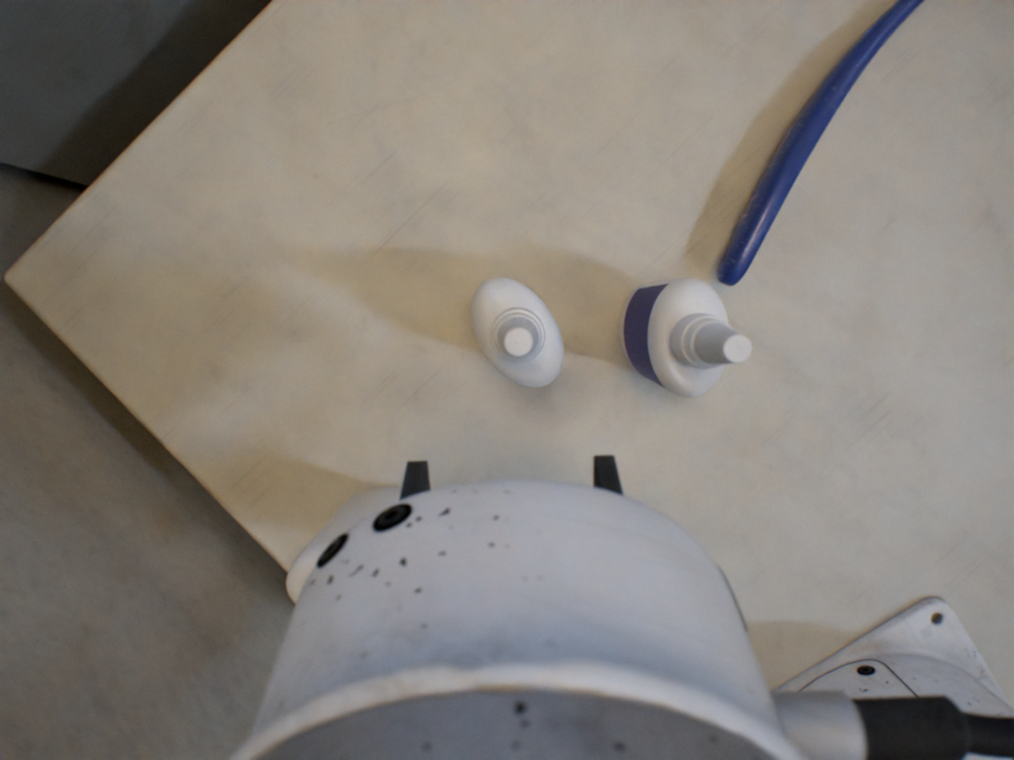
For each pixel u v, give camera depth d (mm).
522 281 313
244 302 315
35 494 261
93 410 330
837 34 302
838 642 323
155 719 229
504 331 197
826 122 284
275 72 307
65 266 316
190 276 315
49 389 315
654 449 317
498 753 62
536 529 108
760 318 312
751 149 306
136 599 262
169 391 319
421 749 64
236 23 489
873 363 313
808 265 310
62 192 492
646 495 319
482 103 307
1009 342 311
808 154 285
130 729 219
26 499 255
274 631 314
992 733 101
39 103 407
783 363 313
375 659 90
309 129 309
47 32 370
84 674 220
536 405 317
